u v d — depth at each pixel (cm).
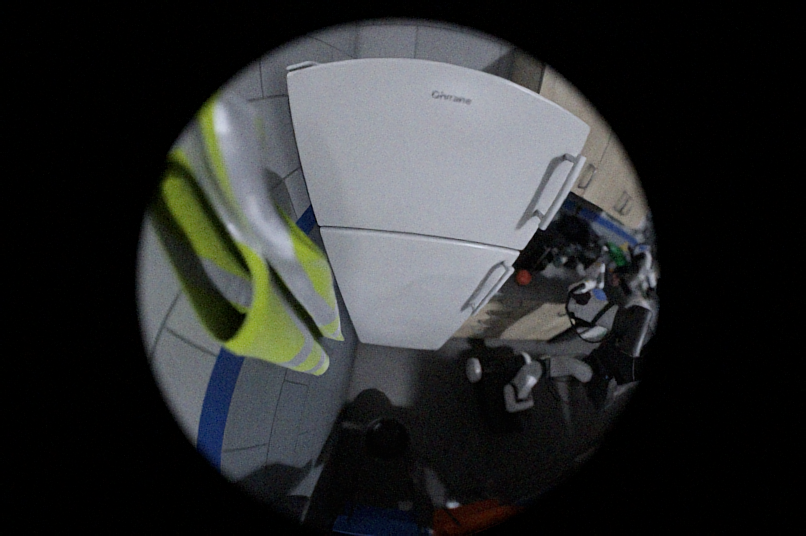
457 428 111.8
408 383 133.7
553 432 99.1
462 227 48.2
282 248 19.1
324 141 32.1
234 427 22.2
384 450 95.0
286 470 35.8
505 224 45.1
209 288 17.4
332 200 44.7
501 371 123.1
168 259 9.0
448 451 100.7
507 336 139.4
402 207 45.2
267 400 35.5
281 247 18.9
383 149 33.5
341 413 109.4
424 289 74.7
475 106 24.0
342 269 68.9
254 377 31.9
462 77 19.9
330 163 36.4
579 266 103.0
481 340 159.0
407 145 32.5
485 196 39.6
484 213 43.5
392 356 147.0
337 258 63.9
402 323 105.6
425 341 129.8
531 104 20.3
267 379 36.7
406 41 39.0
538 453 89.6
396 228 51.0
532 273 92.9
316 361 40.1
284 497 28.0
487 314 108.7
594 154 40.5
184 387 13.6
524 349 153.0
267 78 17.6
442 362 145.5
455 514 46.2
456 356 149.1
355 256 62.2
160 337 11.1
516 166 32.0
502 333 134.1
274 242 18.2
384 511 48.7
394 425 112.3
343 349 110.1
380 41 39.3
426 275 67.1
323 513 52.0
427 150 32.9
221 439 17.4
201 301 15.4
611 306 34.9
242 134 9.9
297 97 23.4
